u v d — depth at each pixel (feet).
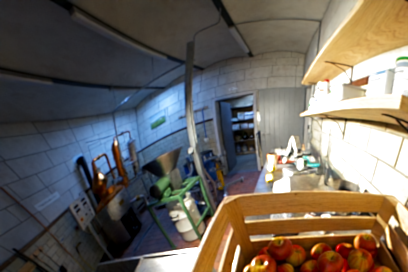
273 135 8.082
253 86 6.156
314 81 2.658
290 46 3.286
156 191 3.223
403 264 1.312
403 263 1.311
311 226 1.528
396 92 0.523
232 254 1.238
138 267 1.550
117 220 4.028
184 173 9.950
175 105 4.808
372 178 1.952
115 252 4.730
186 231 5.278
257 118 8.336
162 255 1.767
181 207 4.561
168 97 3.740
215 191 6.670
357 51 0.733
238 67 4.355
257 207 1.256
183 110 5.601
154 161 2.724
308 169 3.466
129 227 5.131
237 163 13.726
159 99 3.306
